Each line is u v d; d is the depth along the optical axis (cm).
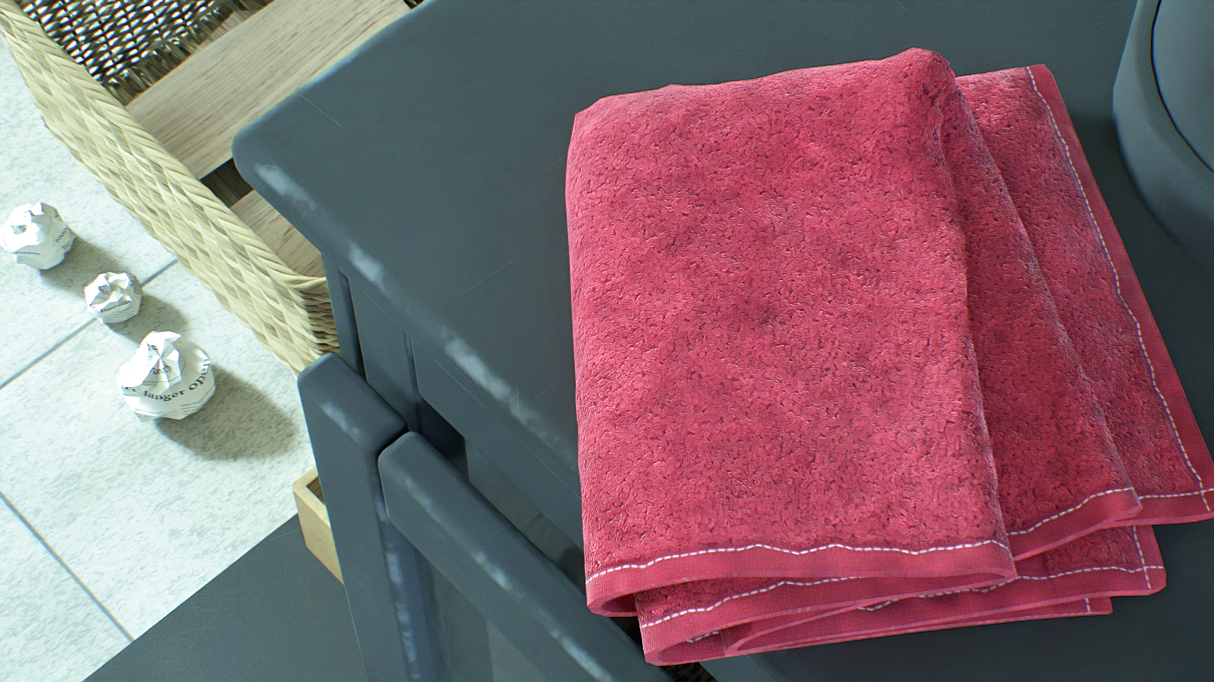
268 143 83.8
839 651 73.3
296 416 173.1
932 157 78.8
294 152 83.6
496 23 86.7
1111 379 77.1
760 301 76.3
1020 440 74.4
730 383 74.7
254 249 156.0
